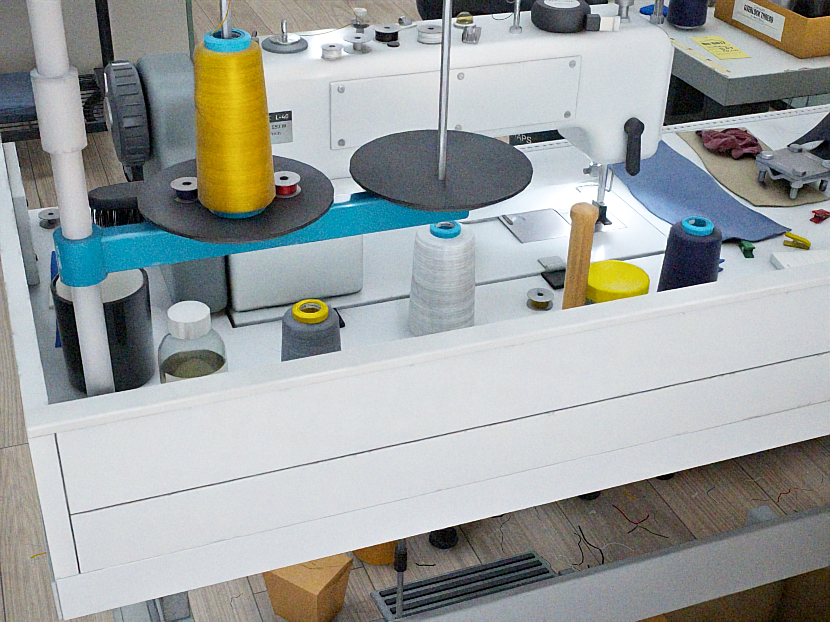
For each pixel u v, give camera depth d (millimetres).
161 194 736
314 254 1061
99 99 3330
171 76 977
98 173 3103
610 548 1911
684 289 875
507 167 787
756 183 1347
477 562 1874
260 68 677
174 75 978
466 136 818
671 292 871
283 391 766
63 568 775
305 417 784
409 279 1131
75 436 725
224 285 1047
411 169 784
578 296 996
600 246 1200
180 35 3450
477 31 1073
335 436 802
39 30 626
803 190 1335
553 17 1076
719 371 911
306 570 1701
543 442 880
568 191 1312
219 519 802
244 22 4250
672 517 1980
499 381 832
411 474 847
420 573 1850
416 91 1041
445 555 1886
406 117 1051
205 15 4310
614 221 1250
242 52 666
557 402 864
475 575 1716
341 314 1078
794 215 1281
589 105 1120
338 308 1087
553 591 1286
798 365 942
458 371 813
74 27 3327
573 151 1417
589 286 1014
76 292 715
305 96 1008
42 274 1127
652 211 1276
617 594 1331
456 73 1046
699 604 1663
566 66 1085
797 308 906
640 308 849
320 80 1005
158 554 799
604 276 1028
